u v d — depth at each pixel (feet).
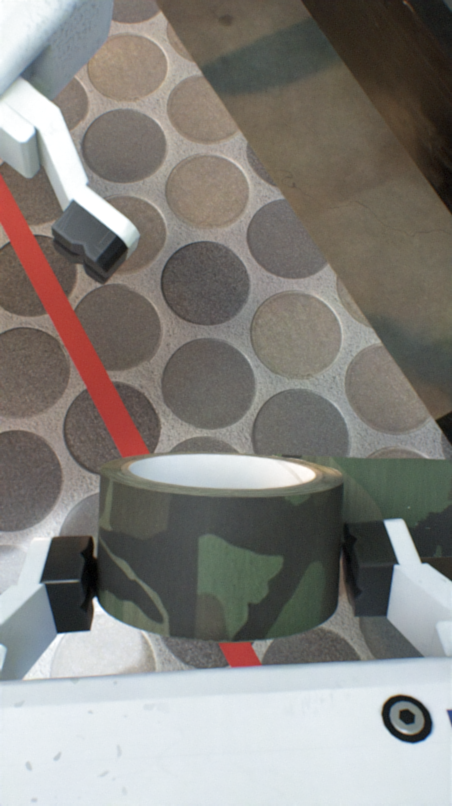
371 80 3.439
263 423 1.582
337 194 4.829
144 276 1.696
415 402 1.600
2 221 1.741
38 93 0.536
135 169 1.791
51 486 1.535
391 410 1.594
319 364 1.628
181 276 1.697
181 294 1.682
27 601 0.470
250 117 5.025
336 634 1.442
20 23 0.514
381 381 1.615
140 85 1.873
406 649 1.434
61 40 0.553
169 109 1.850
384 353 1.637
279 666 0.389
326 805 0.319
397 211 4.789
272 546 0.461
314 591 0.486
